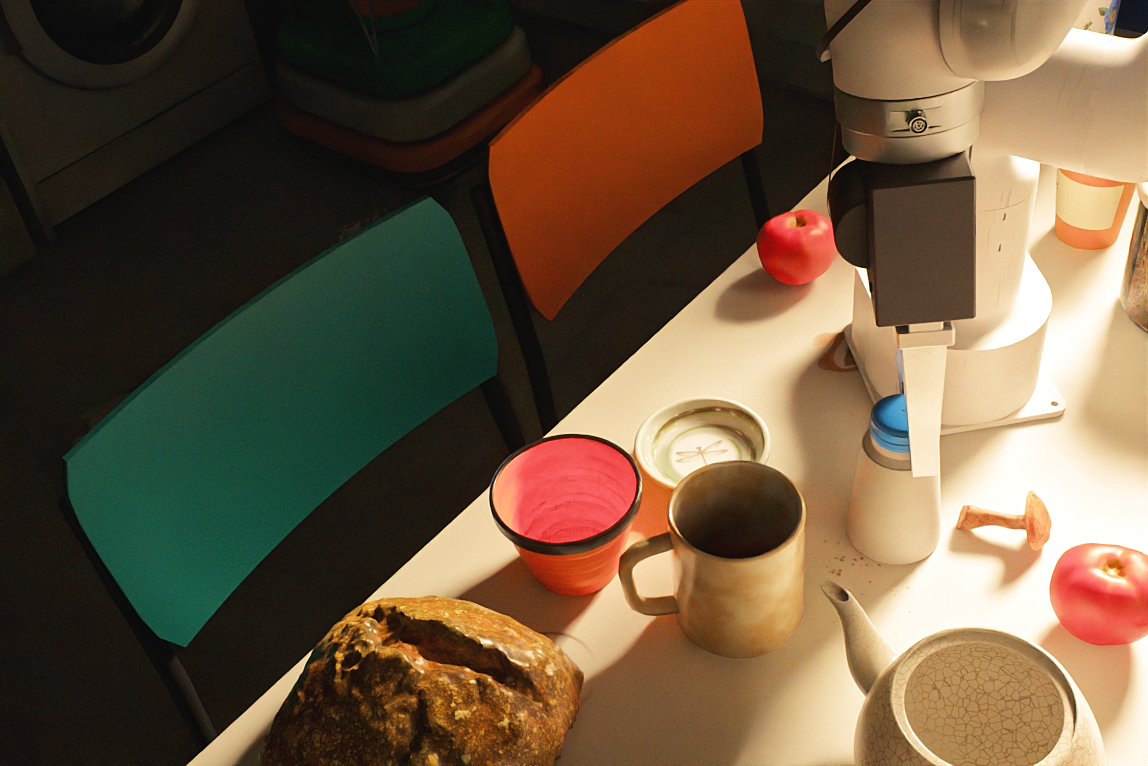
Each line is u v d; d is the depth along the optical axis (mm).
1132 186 1007
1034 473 873
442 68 2503
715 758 736
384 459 2015
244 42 2790
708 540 819
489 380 1226
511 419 1259
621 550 826
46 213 2533
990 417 903
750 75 1412
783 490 770
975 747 716
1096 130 724
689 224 2406
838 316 1017
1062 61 732
